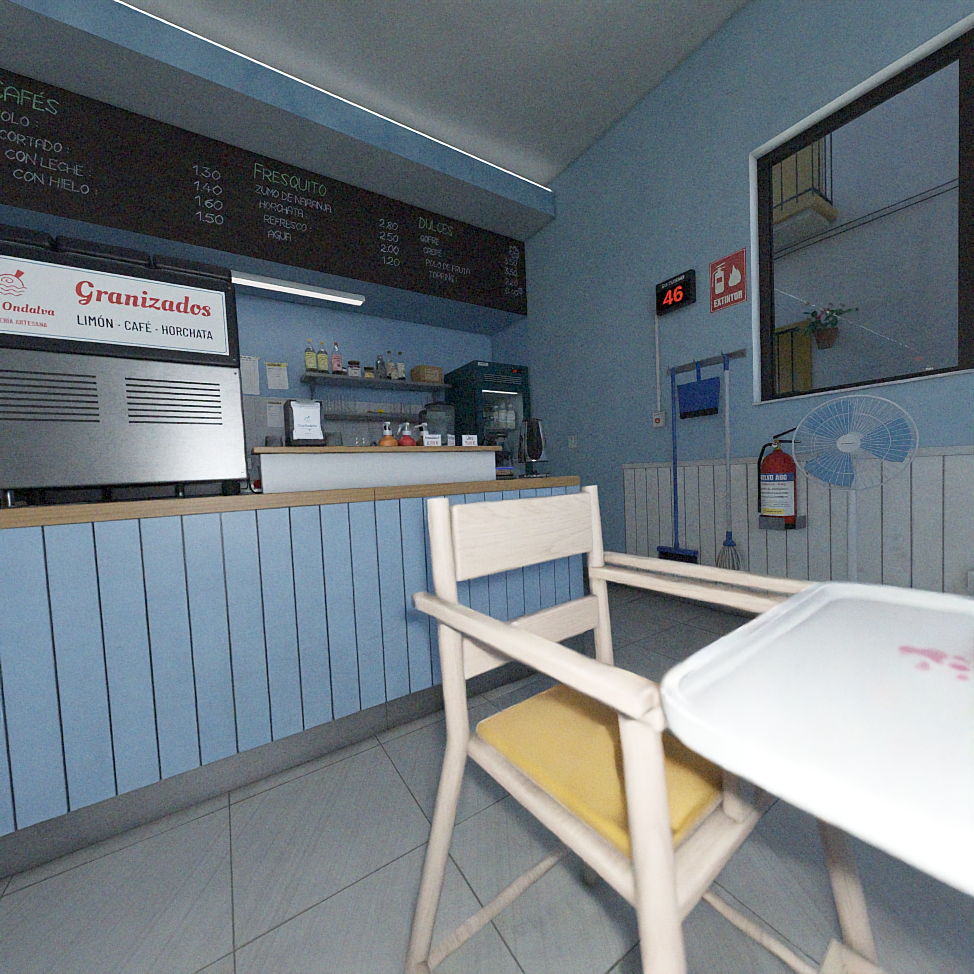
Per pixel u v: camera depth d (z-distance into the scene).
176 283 1.209
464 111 2.880
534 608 1.903
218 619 1.241
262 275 2.987
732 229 2.413
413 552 1.577
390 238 3.255
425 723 1.570
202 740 1.223
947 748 0.242
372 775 1.308
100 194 2.338
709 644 2.139
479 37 2.396
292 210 2.873
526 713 0.603
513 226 3.706
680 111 2.626
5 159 2.140
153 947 0.846
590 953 0.800
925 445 1.812
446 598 0.573
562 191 3.517
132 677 1.134
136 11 2.077
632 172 2.942
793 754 0.221
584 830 0.428
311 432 1.367
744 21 2.294
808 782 0.210
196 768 1.221
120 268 1.142
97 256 1.166
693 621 2.461
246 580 1.278
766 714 0.283
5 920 0.914
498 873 0.968
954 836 0.170
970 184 1.719
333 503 1.414
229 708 1.259
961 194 1.741
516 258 3.923
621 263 3.067
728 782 0.433
